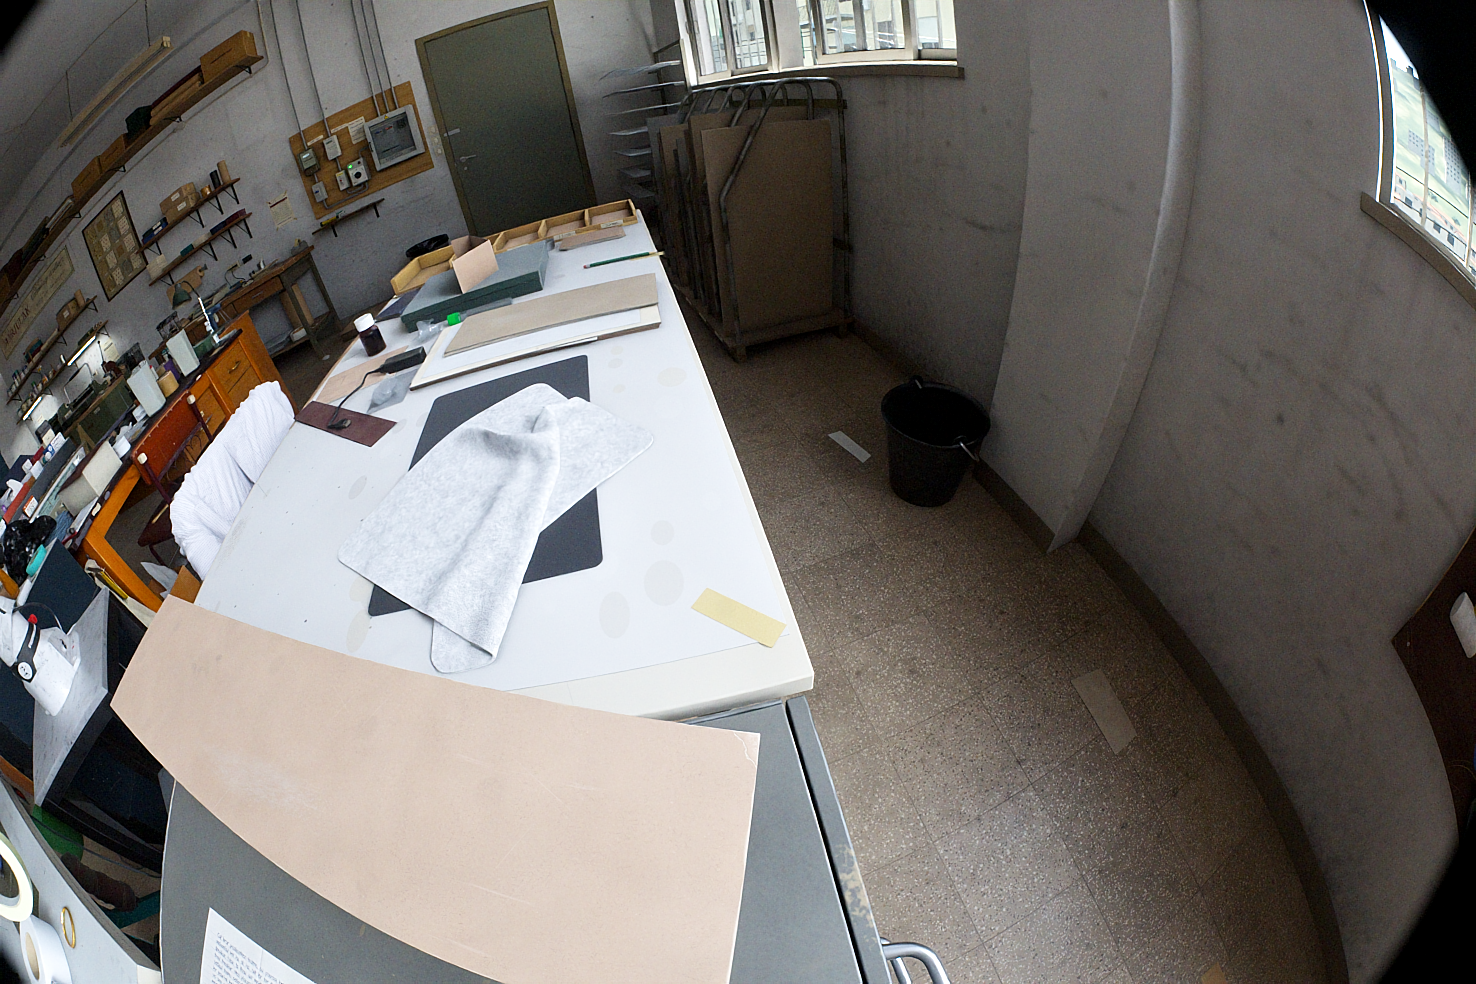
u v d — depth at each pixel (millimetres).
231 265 2929
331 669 255
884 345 1984
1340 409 383
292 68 2132
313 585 453
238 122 2192
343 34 2141
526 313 829
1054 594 1138
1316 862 309
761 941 214
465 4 2374
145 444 1037
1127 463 995
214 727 223
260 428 882
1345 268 281
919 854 787
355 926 215
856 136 1561
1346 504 398
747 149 1536
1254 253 476
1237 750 677
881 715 1017
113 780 586
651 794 206
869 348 2094
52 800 241
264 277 2686
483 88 2933
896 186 1494
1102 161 641
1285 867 396
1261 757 594
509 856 182
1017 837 757
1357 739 312
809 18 1733
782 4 1630
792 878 239
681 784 210
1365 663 332
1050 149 746
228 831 252
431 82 2735
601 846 188
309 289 3442
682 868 183
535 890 171
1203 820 612
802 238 1874
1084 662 988
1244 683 681
